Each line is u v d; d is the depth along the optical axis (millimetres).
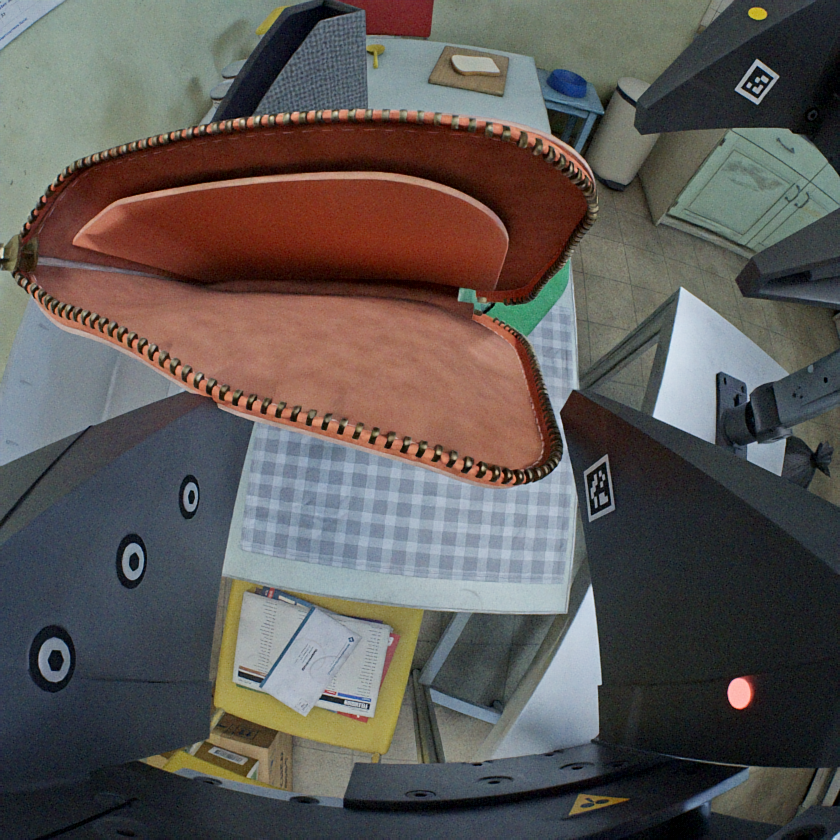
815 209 1065
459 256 129
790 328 1536
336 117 58
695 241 1614
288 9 338
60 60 271
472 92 733
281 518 481
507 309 569
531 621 1146
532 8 1068
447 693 970
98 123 430
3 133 245
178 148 66
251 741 760
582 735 408
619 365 856
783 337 1512
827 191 935
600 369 914
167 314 88
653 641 56
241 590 713
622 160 1483
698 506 51
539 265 138
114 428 55
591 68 1310
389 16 915
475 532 489
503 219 104
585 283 1477
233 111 452
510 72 778
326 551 474
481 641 1125
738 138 956
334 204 93
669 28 943
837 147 63
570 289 590
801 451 1017
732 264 1603
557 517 498
